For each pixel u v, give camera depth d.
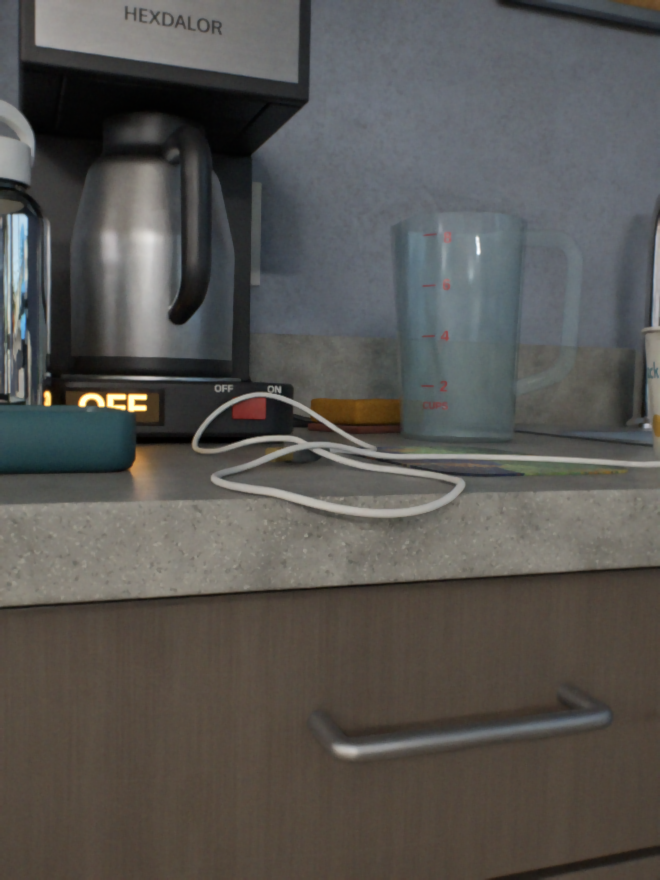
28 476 0.403
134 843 0.357
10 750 0.337
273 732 0.374
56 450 0.412
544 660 0.418
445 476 0.416
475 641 0.405
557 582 0.418
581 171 1.105
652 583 0.437
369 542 0.364
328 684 0.381
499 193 1.068
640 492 0.410
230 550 0.344
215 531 0.341
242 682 0.367
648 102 1.132
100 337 0.634
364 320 1.020
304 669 0.377
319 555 0.357
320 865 0.386
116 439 0.423
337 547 0.359
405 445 0.667
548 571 0.396
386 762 0.393
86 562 0.325
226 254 0.664
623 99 1.119
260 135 0.720
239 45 0.612
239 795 0.371
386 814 0.395
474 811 0.411
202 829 0.366
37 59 0.569
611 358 1.108
